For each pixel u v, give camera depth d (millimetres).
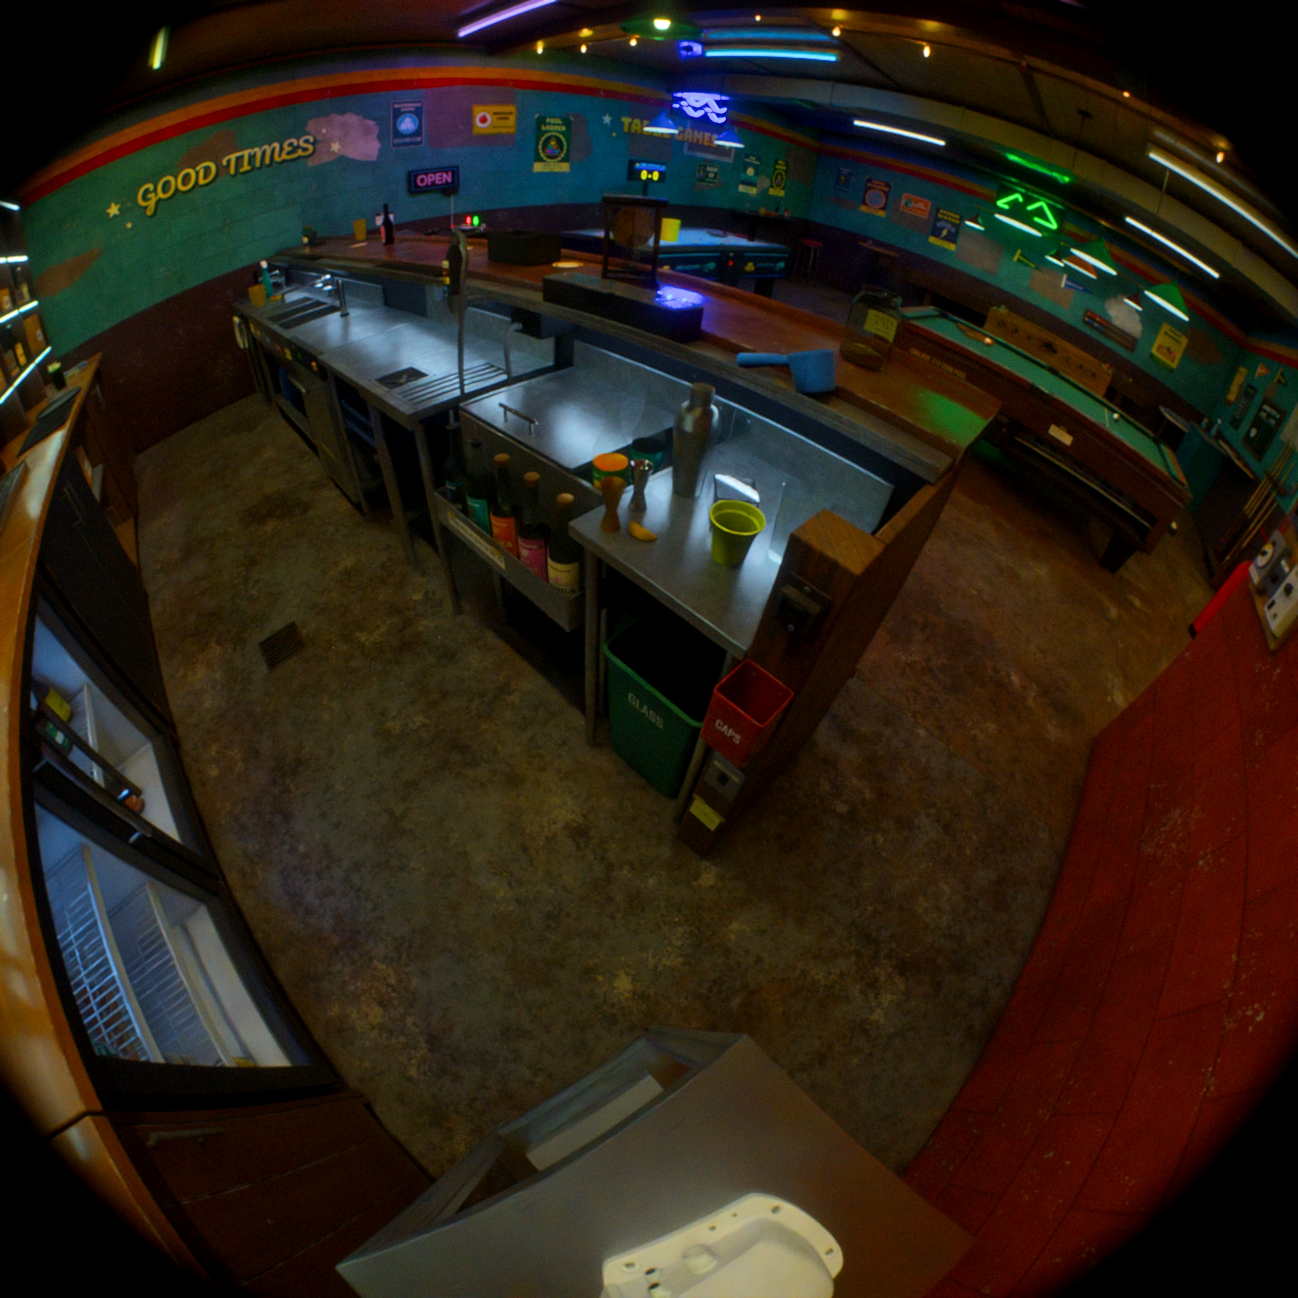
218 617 1722
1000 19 697
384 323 1766
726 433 1167
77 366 1686
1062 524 2781
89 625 936
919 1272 188
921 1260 199
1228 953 414
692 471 958
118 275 1708
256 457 2511
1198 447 3298
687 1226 254
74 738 585
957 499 2724
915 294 6193
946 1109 861
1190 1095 273
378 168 2634
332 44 1528
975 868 1332
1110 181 1724
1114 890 941
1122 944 761
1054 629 2076
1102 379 3322
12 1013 175
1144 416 4576
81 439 1495
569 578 1101
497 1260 216
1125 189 1673
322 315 2095
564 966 1131
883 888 1299
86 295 1589
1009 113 1853
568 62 2780
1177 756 986
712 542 879
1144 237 2749
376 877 1215
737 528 901
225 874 1125
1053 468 2517
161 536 2028
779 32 1811
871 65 1977
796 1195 272
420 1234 227
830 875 1325
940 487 731
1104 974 749
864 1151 296
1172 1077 343
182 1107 356
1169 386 4048
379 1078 874
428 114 2521
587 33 1956
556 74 2832
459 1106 865
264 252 2492
